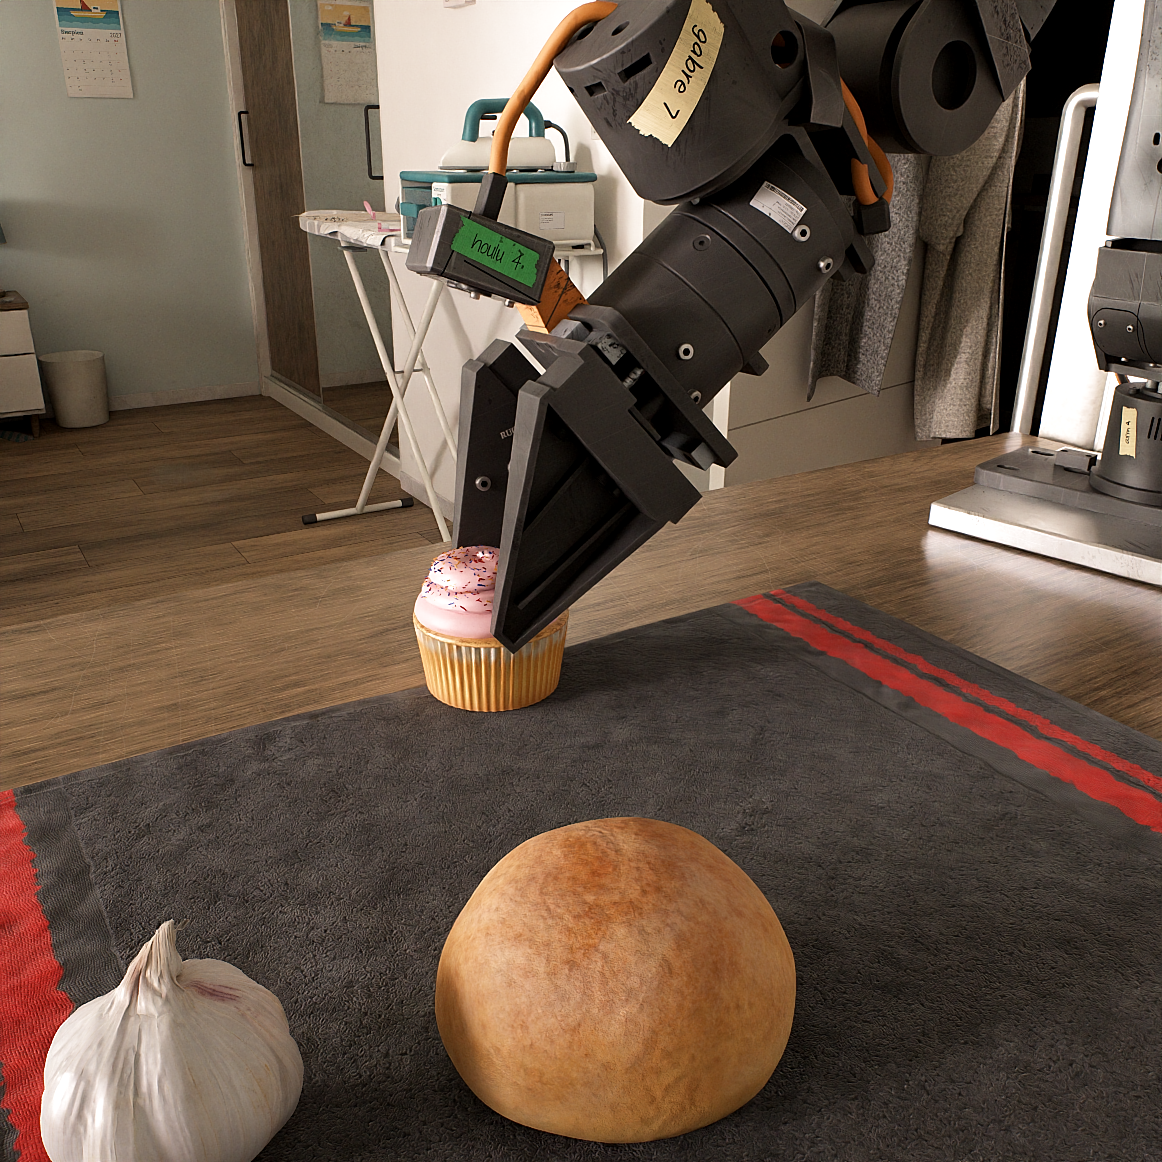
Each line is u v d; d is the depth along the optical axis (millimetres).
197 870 327
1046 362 4313
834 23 432
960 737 403
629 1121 229
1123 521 599
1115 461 609
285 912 310
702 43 350
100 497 3537
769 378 2261
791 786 372
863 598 534
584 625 502
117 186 4365
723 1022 231
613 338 366
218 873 326
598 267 2397
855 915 310
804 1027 271
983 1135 242
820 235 400
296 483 3694
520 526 376
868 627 492
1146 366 603
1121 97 741
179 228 4537
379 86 3197
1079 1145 240
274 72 4068
